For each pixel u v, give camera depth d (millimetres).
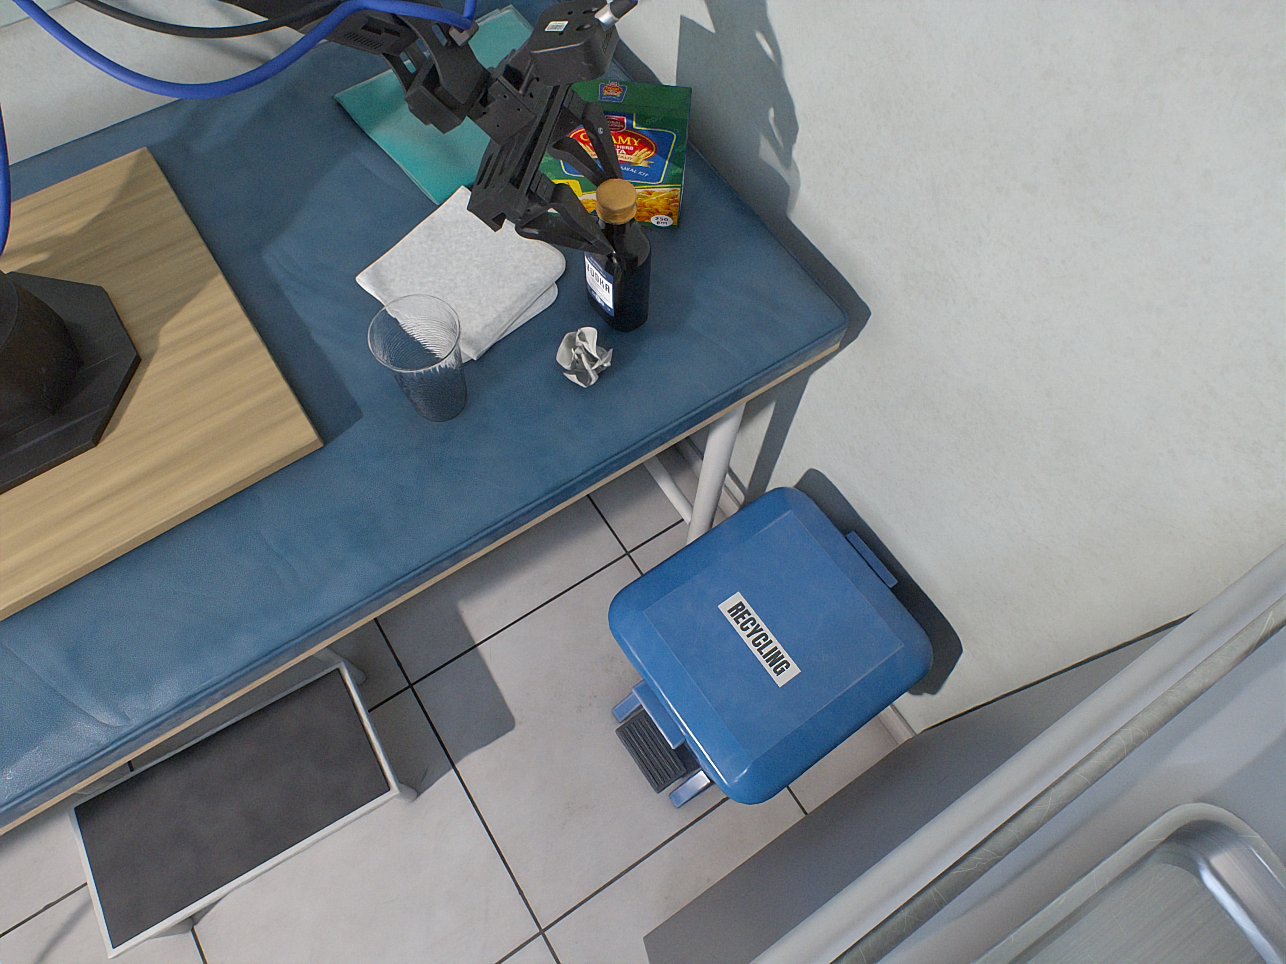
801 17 656
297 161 814
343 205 791
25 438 653
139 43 826
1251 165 426
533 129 555
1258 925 344
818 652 900
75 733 585
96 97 843
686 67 835
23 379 627
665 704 889
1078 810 369
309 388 706
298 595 629
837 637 908
